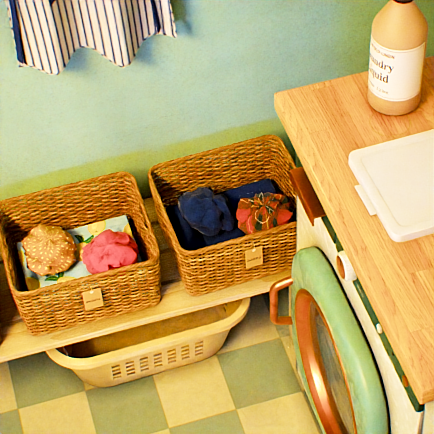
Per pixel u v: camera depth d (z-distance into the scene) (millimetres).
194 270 2515
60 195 2729
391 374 1953
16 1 2267
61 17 2286
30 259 2570
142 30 2409
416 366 1703
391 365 1939
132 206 2692
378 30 1950
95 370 2673
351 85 2125
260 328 2877
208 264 2521
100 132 2623
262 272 2612
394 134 2033
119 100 2572
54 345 2532
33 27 2289
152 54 2505
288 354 2820
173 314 2577
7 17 2327
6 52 2388
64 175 2686
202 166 2697
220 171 2720
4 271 2671
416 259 1840
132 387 2775
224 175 2736
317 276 2146
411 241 1866
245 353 2828
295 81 2688
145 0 2363
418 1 2622
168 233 2595
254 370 2793
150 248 2554
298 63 2650
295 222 2509
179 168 2676
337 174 1974
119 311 2562
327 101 2098
